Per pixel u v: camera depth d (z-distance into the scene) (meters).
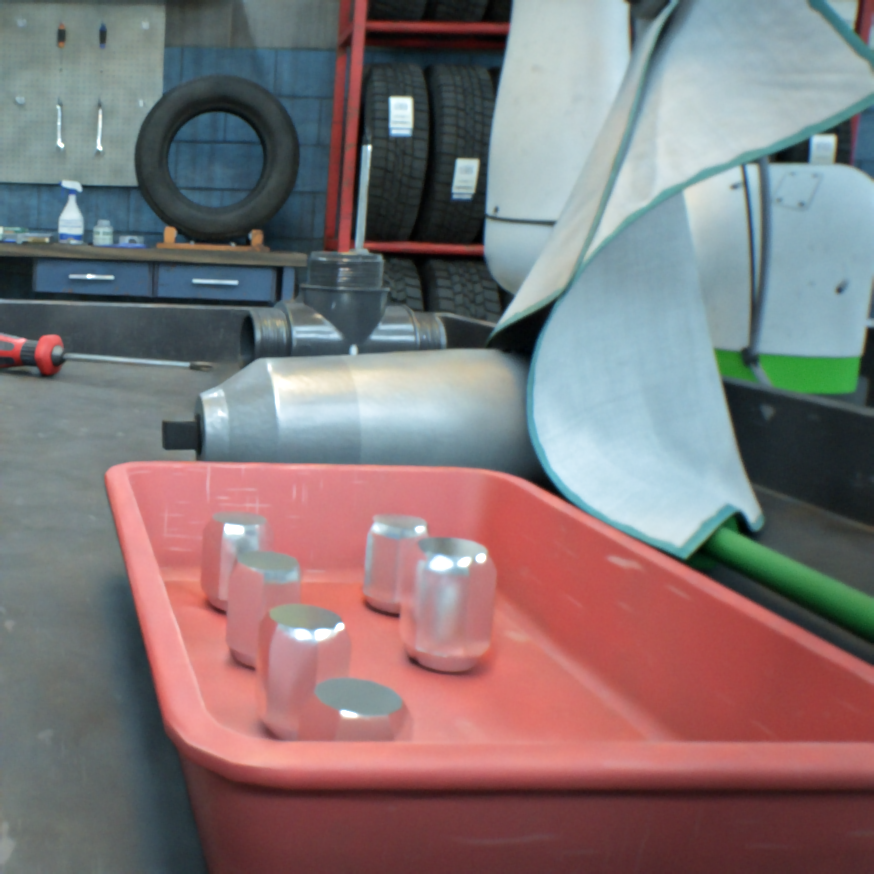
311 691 0.229
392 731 0.189
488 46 4.104
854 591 0.303
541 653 0.292
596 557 0.285
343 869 0.168
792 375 0.844
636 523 0.374
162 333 0.919
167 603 0.219
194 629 0.301
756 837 0.171
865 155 4.321
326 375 0.426
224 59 4.470
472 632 0.272
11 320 0.909
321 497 0.350
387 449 0.416
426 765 0.158
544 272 0.414
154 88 4.490
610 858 0.171
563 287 0.374
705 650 0.236
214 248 4.041
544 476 0.423
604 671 0.272
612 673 0.268
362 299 0.729
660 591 0.255
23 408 0.661
